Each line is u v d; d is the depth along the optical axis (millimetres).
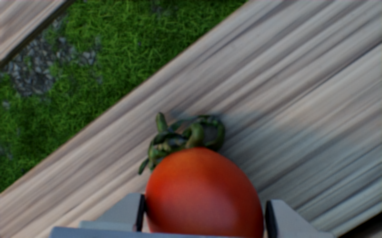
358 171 284
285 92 281
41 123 1172
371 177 283
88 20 1087
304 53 274
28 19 627
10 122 1190
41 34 1118
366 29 264
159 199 253
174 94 295
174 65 291
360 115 276
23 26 631
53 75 1136
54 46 1118
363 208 288
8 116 1187
